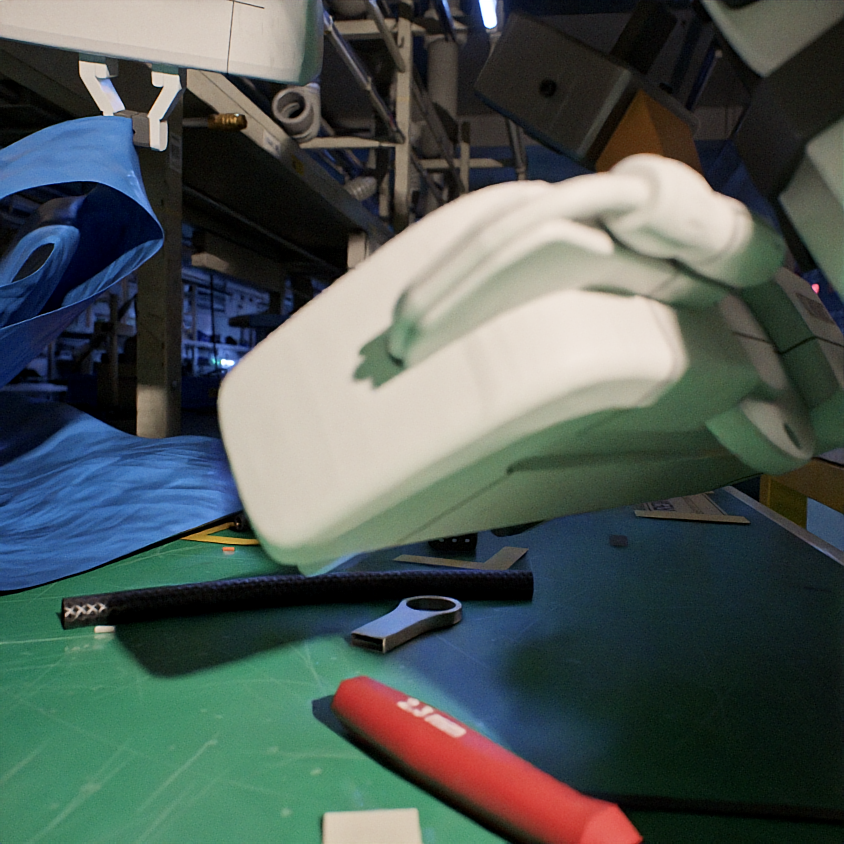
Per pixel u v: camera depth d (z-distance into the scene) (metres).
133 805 0.141
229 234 2.014
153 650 0.221
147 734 0.169
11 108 0.977
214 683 0.198
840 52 0.119
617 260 0.102
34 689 0.191
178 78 0.412
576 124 0.178
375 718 0.159
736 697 0.197
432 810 0.142
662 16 0.191
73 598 0.239
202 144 1.332
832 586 0.314
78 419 0.607
